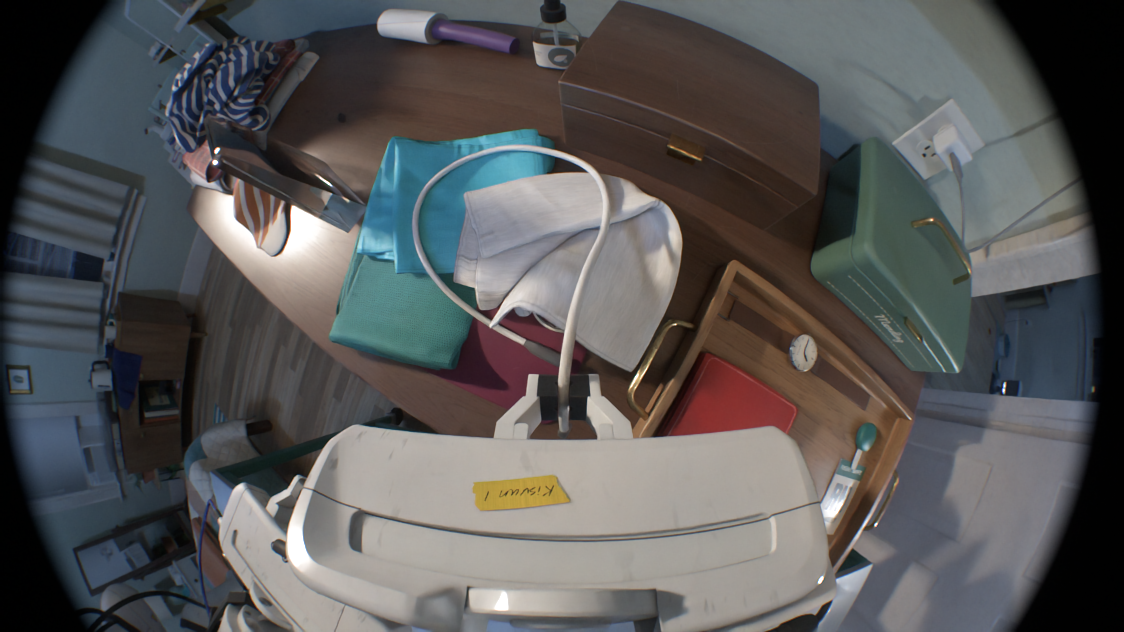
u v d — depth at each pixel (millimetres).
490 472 102
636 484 96
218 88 188
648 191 262
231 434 881
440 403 268
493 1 276
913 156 158
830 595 55
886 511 610
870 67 123
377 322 265
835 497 218
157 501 1011
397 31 269
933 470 481
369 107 300
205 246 1327
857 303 215
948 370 151
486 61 287
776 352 238
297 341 1238
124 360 646
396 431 116
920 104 104
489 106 282
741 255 251
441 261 258
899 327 185
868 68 126
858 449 217
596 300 207
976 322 840
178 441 1134
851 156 196
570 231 220
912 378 218
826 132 241
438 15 256
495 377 264
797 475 88
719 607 58
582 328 206
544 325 259
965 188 116
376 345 254
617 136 226
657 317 221
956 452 403
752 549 72
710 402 225
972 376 830
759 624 57
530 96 278
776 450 99
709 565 71
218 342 1324
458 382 266
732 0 160
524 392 261
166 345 984
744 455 100
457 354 265
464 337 262
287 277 296
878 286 173
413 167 256
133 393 725
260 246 299
